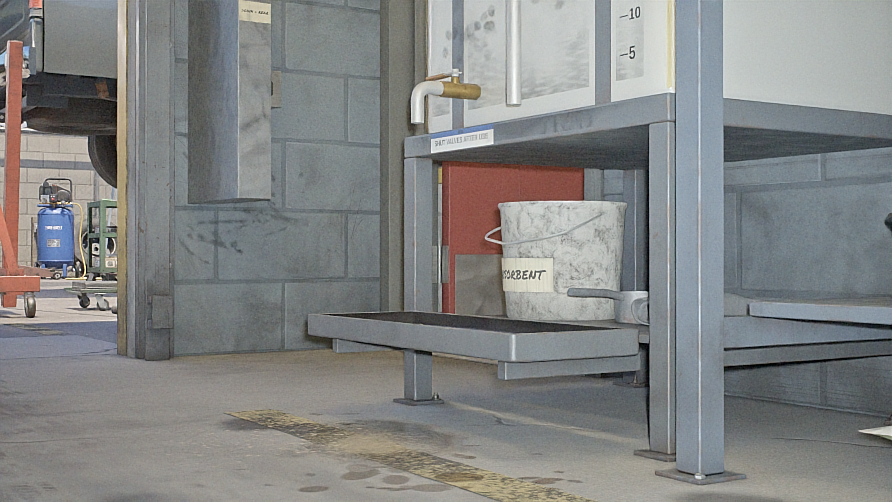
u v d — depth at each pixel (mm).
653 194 1585
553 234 1988
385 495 1324
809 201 2109
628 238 2440
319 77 3394
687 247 1426
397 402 2157
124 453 1605
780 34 1707
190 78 3159
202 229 3199
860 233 2014
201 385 2444
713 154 1422
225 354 3208
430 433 1776
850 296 2033
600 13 1710
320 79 3396
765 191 2199
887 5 1840
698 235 1411
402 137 3449
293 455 1589
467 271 3506
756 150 2000
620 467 1499
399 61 3445
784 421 1915
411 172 2146
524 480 1413
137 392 2319
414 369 2135
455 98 2050
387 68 3433
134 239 3105
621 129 1667
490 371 2739
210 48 3029
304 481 1406
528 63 1867
